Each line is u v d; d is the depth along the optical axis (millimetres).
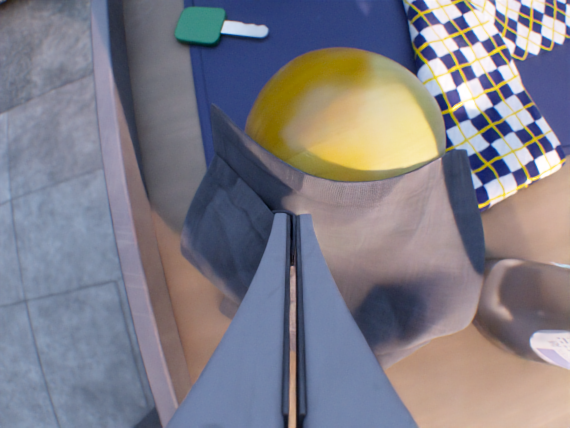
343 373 70
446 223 141
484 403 177
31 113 944
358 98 116
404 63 201
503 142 181
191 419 61
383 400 65
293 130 122
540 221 188
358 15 206
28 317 872
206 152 200
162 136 203
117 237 169
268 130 130
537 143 179
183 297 192
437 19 193
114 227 169
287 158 125
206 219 158
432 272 155
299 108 121
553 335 115
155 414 518
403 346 166
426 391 180
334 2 208
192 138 202
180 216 197
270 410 64
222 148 144
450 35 192
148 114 205
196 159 201
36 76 959
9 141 938
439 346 183
